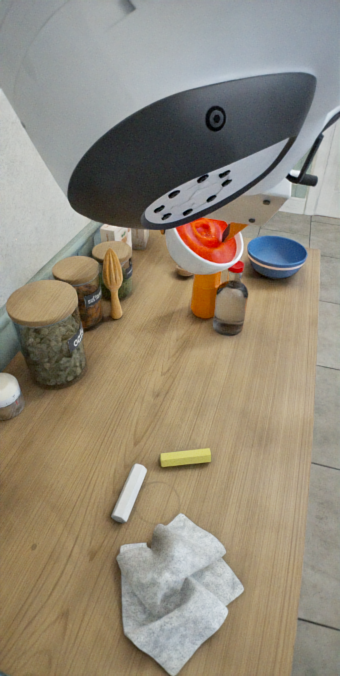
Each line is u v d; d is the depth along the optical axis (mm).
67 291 658
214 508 547
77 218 948
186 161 136
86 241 984
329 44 132
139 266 1026
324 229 3208
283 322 853
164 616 419
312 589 1249
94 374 741
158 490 568
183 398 697
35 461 603
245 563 490
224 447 621
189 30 116
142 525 530
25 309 621
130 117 123
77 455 612
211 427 650
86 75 124
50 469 593
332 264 2786
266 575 479
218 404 686
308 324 848
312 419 660
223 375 737
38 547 506
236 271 730
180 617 413
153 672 404
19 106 150
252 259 949
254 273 1000
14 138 669
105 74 122
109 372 744
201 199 175
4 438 634
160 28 117
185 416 667
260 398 695
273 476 582
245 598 459
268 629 433
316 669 1078
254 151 143
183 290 944
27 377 735
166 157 133
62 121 134
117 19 119
